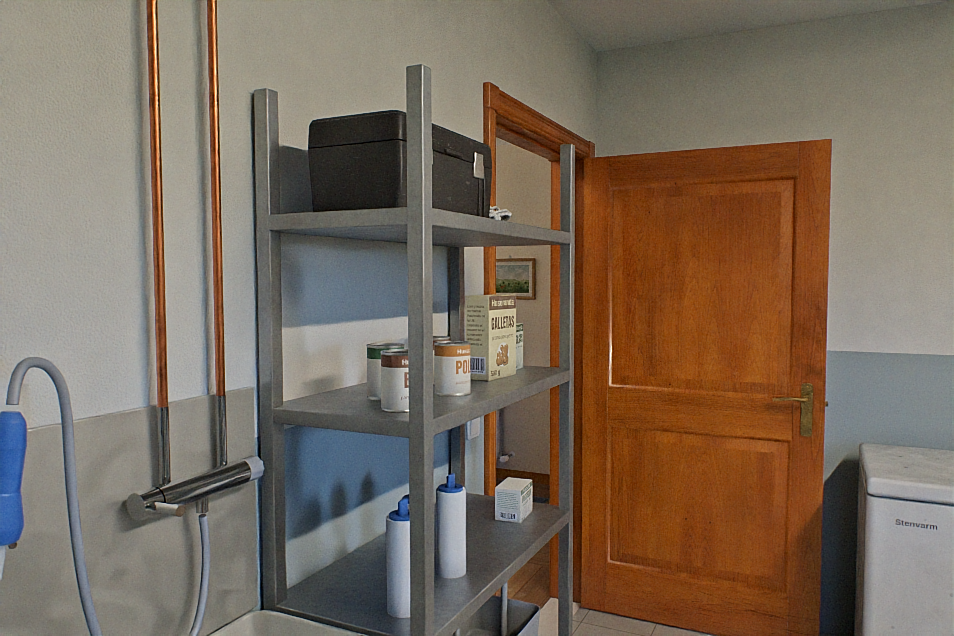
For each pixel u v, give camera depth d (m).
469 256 2.153
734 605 2.935
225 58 1.262
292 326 1.438
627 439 3.099
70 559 1.008
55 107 0.986
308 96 1.467
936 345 2.772
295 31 1.427
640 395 3.061
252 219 1.331
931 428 2.794
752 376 2.862
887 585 2.307
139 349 1.116
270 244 1.316
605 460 3.144
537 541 1.686
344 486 1.609
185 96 1.185
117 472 1.072
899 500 2.284
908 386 2.821
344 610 1.331
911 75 2.763
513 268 5.202
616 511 3.141
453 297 2.018
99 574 1.049
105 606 1.059
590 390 3.158
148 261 1.128
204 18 1.218
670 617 3.054
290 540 1.448
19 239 0.946
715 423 2.931
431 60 1.920
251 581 1.333
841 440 2.935
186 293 1.196
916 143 2.767
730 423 2.905
